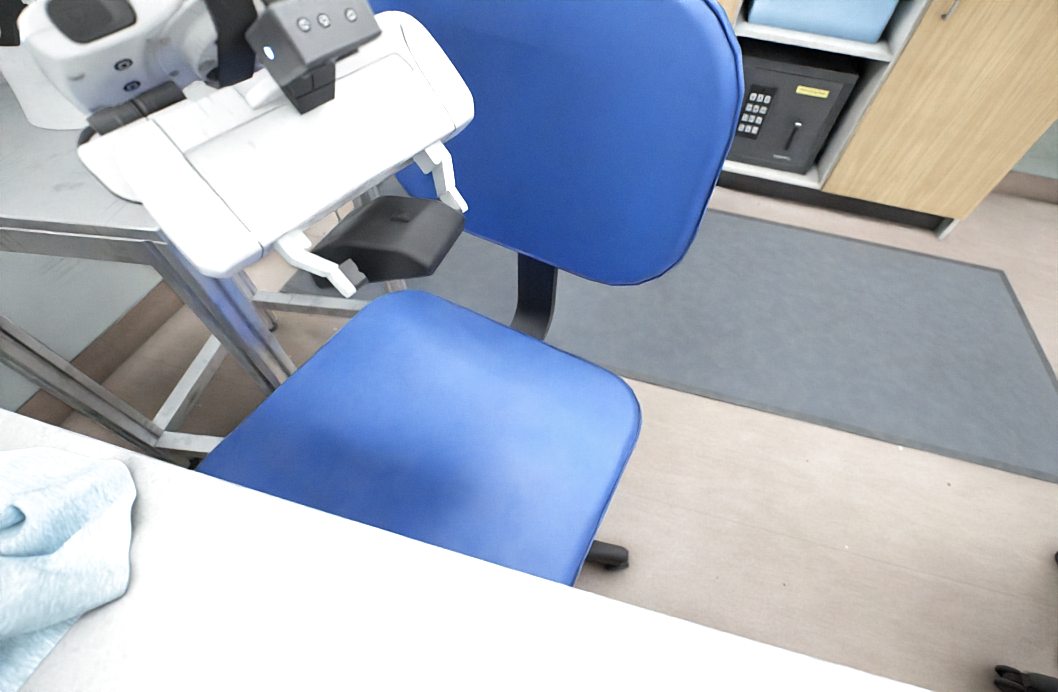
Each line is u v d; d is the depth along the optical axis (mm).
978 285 1562
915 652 883
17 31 445
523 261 655
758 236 1647
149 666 222
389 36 270
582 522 507
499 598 251
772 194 1804
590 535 509
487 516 500
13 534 238
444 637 238
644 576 940
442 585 253
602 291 1428
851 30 1357
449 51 420
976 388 1287
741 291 1467
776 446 1141
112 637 228
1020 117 1341
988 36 1220
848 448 1150
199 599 241
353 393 583
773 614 911
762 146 1662
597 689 229
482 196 516
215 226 225
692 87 354
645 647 241
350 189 263
